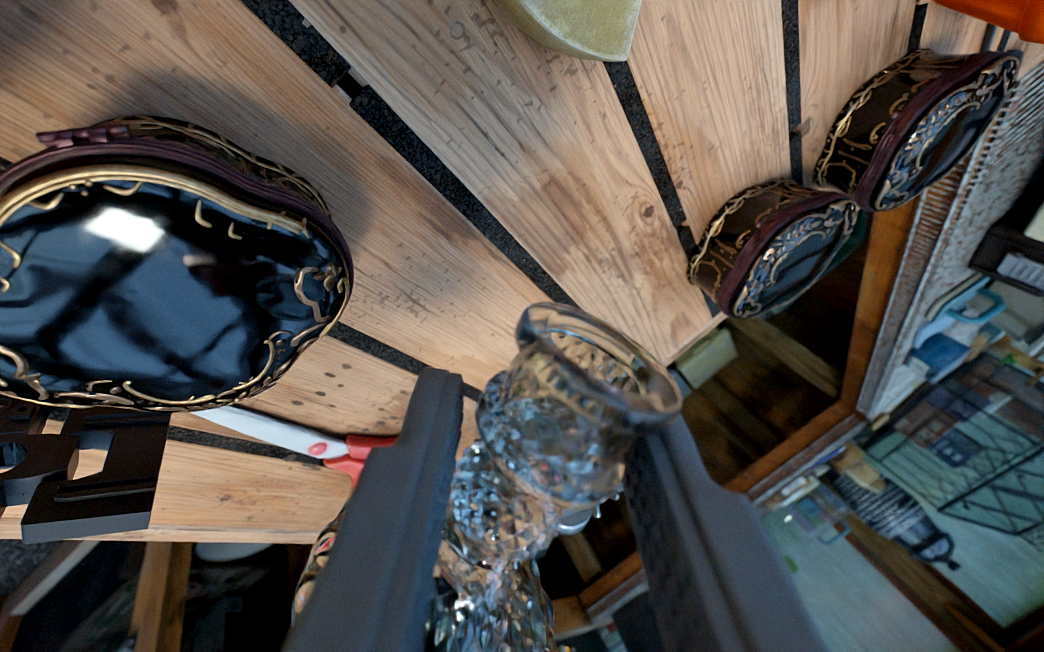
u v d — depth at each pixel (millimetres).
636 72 190
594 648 1481
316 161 156
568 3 130
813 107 259
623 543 2018
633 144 216
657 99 204
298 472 262
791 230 246
